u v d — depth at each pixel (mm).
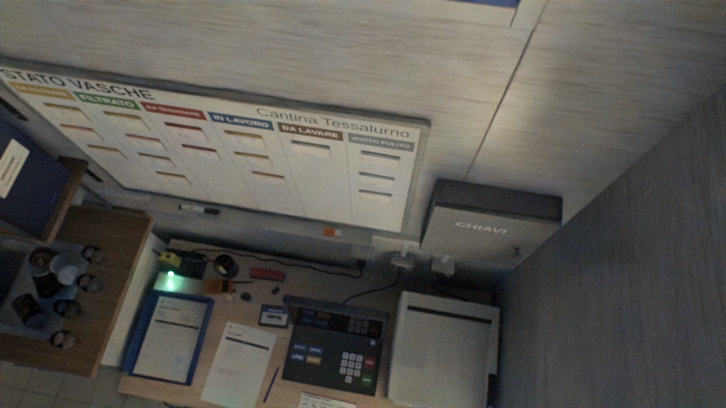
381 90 854
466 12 648
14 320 1851
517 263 1380
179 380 1778
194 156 1228
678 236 746
